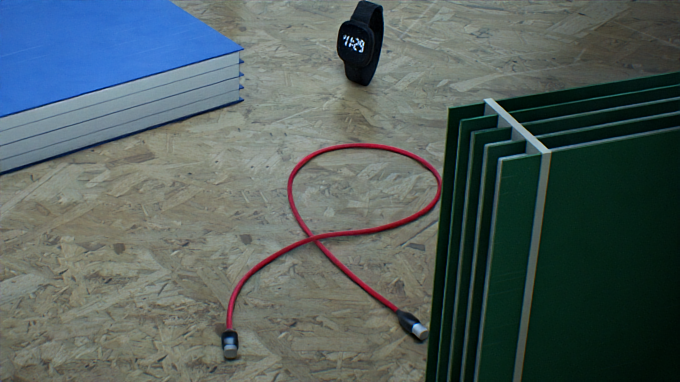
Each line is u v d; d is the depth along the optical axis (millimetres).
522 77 1076
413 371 711
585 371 554
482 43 1143
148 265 807
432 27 1176
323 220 860
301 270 804
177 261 812
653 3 1239
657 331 559
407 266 809
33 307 764
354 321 754
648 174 512
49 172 917
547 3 1236
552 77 1077
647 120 515
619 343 554
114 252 821
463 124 513
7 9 1075
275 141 965
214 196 888
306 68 1089
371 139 969
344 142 964
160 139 966
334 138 970
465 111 526
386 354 725
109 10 1076
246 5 1223
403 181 910
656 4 1236
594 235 517
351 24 1038
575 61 1108
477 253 516
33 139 916
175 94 980
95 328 745
